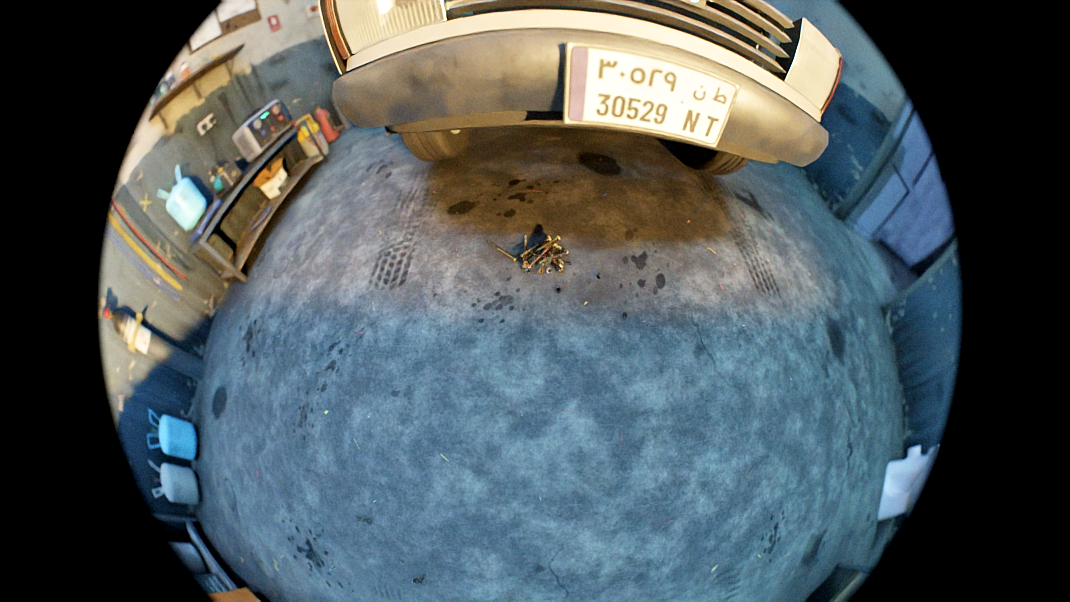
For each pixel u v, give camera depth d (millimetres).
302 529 388
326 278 854
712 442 533
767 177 1187
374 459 548
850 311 661
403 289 804
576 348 690
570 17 243
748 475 461
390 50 288
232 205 860
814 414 492
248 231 1016
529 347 697
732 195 1029
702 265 809
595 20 242
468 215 954
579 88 323
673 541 411
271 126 838
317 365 678
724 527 398
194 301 617
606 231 888
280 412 586
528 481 531
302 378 653
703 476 491
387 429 591
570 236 879
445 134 898
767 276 780
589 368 662
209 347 703
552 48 271
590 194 991
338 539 403
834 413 464
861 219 882
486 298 774
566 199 977
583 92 329
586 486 518
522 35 259
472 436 588
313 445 547
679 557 381
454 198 1014
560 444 573
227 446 465
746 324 690
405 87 334
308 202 1182
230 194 662
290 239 1021
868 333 576
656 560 389
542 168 1093
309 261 914
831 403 488
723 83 245
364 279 835
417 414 614
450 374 667
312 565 319
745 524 382
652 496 487
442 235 910
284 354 695
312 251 944
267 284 877
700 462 512
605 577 383
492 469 548
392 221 975
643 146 1221
